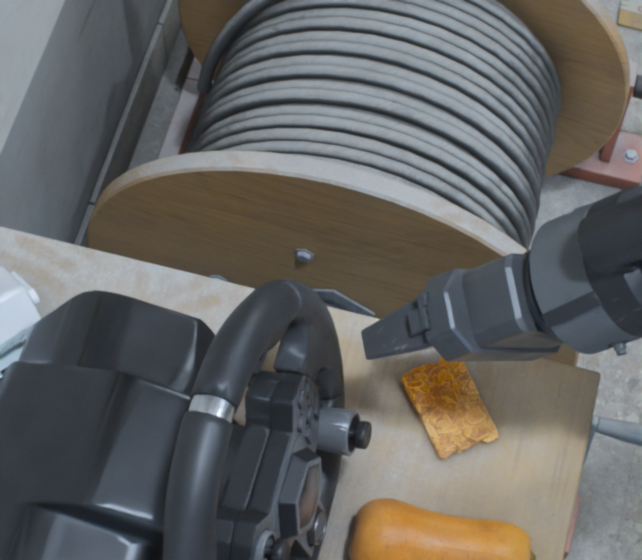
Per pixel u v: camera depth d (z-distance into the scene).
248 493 0.967
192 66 2.203
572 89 1.854
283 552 0.943
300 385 0.983
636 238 0.842
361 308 1.712
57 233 1.912
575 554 1.921
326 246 1.609
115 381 1.021
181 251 1.711
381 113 1.634
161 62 2.202
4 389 1.069
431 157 1.621
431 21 1.682
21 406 1.051
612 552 1.922
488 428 1.158
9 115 1.618
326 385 1.093
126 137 2.107
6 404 1.060
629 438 1.682
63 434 1.017
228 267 1.715
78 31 1.791
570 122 1.918
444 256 1.561
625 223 0.844
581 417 1.168
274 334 0.946
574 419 1.167
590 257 0.865
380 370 1.184
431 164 1.611
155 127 2.192
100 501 0.981
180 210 1.623
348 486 1.142
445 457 1.148
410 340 0.980
